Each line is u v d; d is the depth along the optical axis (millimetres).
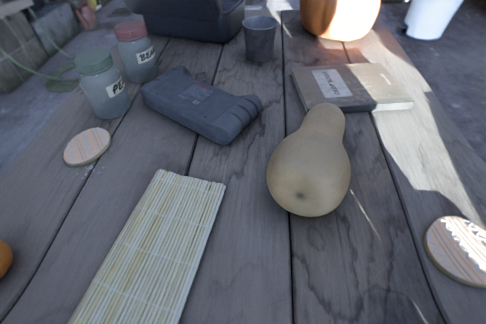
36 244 354
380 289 300
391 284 303
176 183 403
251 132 489
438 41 2435
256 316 289
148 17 749
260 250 338
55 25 2533
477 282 296
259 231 356
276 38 746
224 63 663
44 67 2380
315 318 284
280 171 321
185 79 546
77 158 449
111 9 3347
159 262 325
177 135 491
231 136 450
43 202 401
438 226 340
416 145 451
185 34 745
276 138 475
